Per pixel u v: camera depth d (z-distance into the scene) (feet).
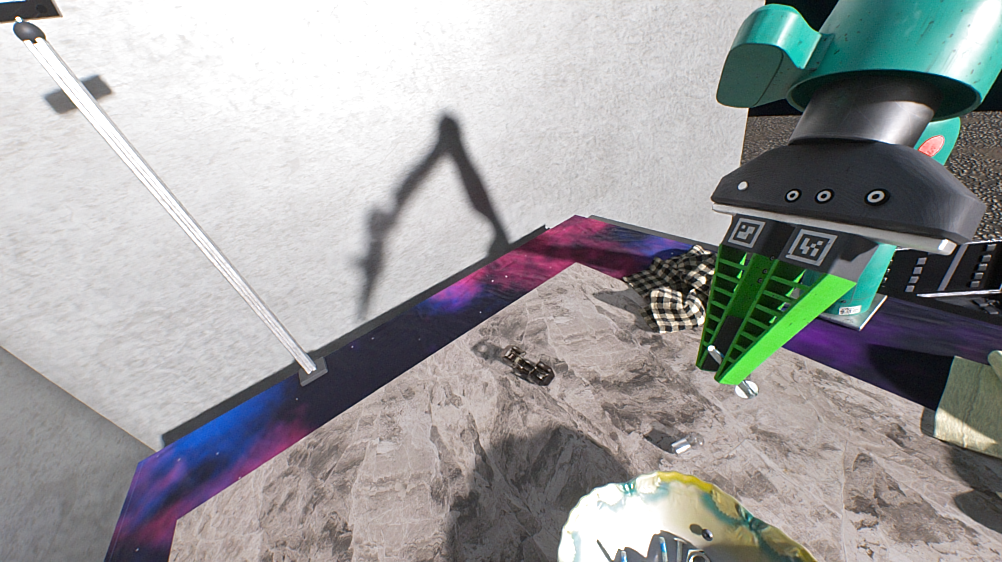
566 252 3.298
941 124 1.386
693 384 1.840
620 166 4.752
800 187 0.638
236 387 3.092
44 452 2.153
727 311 0.729
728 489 1.426
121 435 2.718
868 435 1.472
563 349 2.264
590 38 3.772
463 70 3.166
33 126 2.010
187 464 2.261
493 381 2.183
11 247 2.126
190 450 2.357
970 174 7.388
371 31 2.695
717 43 4.912
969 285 5.000
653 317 2.272
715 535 1.227
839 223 0.601
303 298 3.121
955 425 1.420
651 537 1.293
